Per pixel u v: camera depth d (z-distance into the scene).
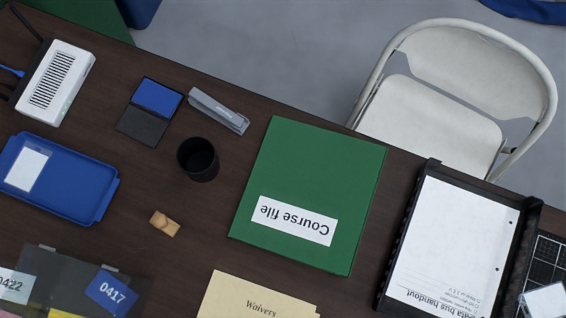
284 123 1.143
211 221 1.105
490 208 1.113
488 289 1.068
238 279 1.070
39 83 1.158
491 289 1.068
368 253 1.090
